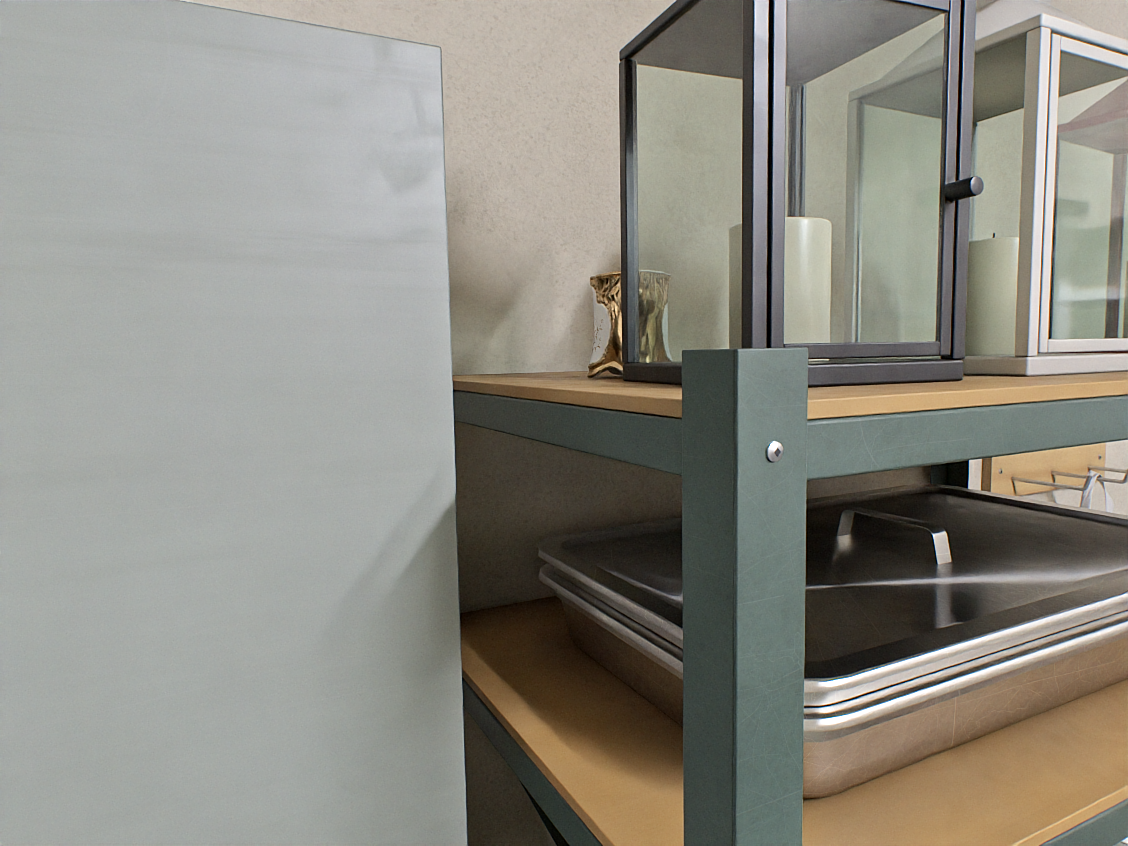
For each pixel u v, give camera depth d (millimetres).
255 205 357
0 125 310
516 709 512
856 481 964
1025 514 722
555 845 795
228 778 371
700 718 290
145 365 341
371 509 394
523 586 754
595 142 754
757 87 334
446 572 416
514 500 742
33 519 326
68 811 341
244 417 362
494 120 703
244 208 355
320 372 377
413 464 403
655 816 392
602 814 394
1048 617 441
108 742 346
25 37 312
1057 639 455
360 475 390
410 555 406
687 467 288
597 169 757
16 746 329
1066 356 450
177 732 359
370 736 403
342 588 390
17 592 325
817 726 364
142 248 337
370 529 395
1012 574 535
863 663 376
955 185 375
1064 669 483
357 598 394
